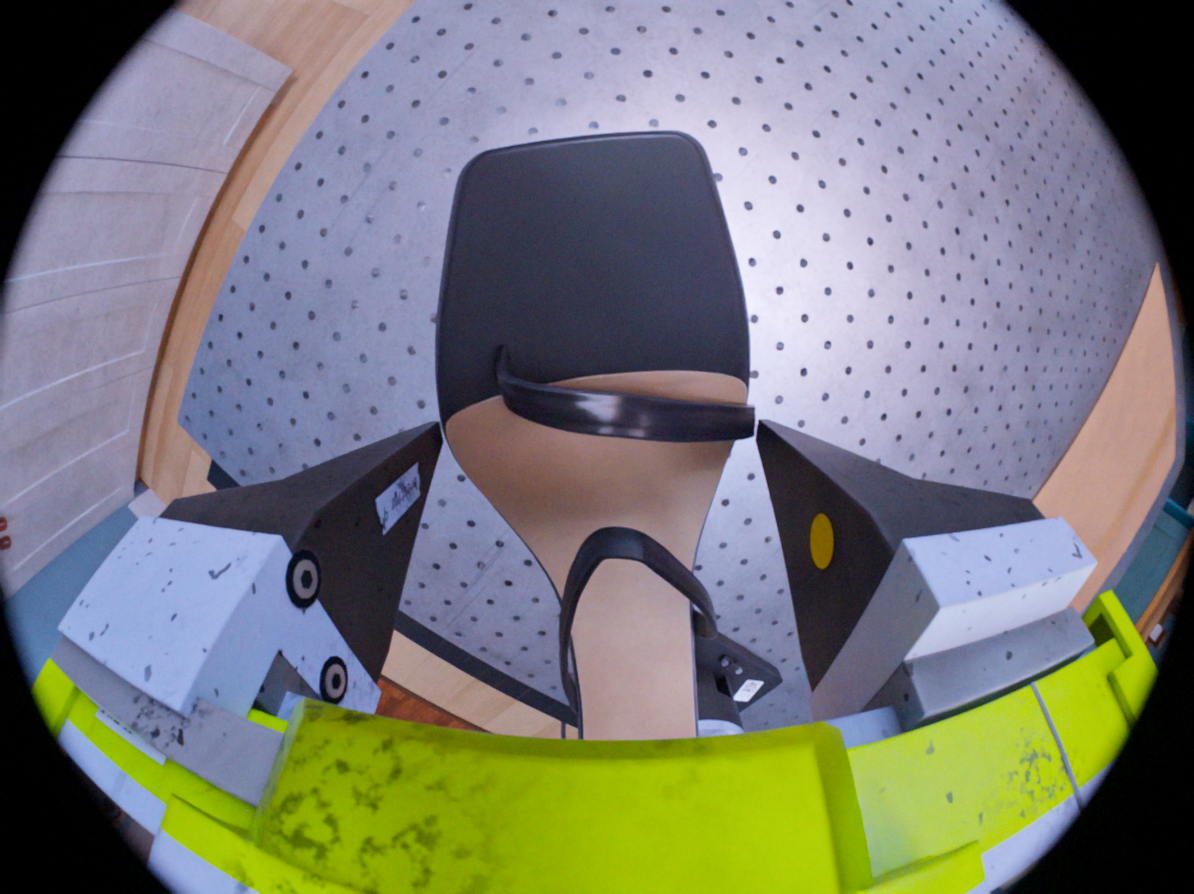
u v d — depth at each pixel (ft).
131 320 2.579
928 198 0.754
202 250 3.171
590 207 0.247
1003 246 0.775
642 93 0.706
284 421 0.938
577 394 0.254
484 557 1.068
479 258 0.264
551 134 0.739
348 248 0.816
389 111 0.701
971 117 0.652
